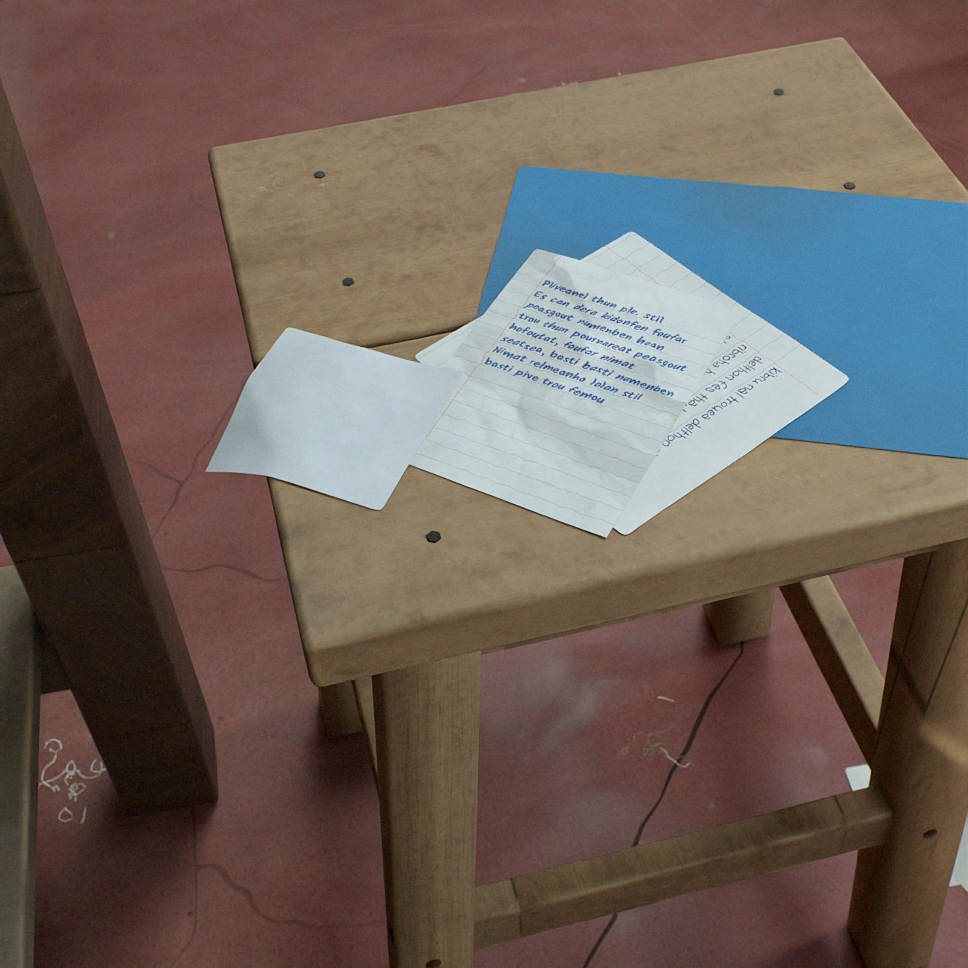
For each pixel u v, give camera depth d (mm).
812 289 565
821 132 636
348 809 922
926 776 679
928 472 500
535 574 476
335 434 522
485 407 527
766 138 635
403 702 537
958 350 539
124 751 863
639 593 483
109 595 753
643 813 913
